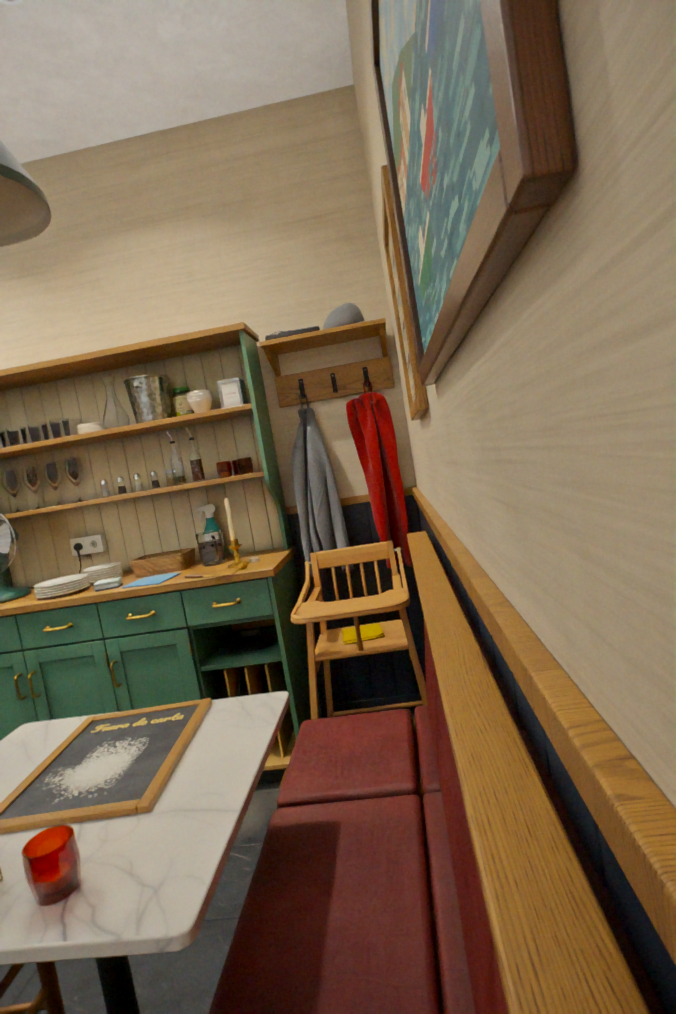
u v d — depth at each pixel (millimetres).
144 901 700
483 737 476
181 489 2371
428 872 1071
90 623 2192
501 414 481
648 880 223
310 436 2467
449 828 1035
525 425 405
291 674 2175
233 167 2493
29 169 2576
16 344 2660
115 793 950
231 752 1042
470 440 684
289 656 2190
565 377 303
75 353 2638
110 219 2564
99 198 2559
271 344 2316
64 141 2473
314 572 2272
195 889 705
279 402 2550
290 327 2536
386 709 2383
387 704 2642
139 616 2131
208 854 768
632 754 292
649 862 220
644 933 282
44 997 1225
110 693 2212
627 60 190
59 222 2586
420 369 967
